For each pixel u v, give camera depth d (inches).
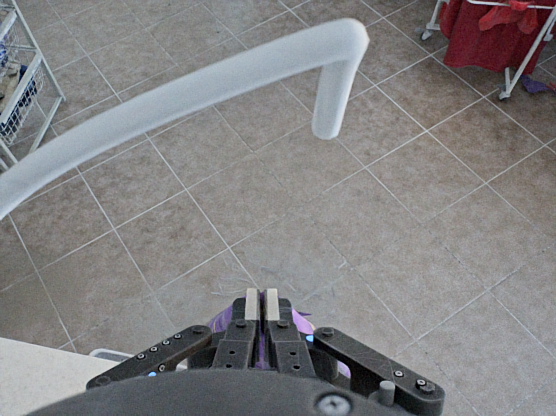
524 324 62.77
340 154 77.43
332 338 7.88
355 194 73.71
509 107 79.77
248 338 7.91
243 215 73.21
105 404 2.16
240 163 77.84
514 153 75.42
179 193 75.84
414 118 79.94
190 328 8.24
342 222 71.56
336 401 1.98
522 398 58.56
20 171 2.73
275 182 75.67
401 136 78.36
